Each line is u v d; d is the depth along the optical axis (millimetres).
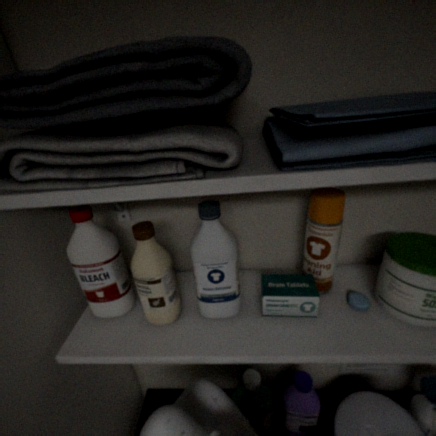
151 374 846
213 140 264
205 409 438
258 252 591
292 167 272
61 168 291
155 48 228
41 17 407
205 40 227
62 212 532
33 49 428
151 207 553
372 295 499
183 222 565
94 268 453
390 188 501
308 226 472
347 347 409
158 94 257
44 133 289
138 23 402
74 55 428
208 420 433
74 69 238
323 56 408
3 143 281
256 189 277
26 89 241
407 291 413
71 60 231
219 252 414
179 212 554
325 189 456
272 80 427
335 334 431
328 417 755
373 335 423
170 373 837
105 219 574
